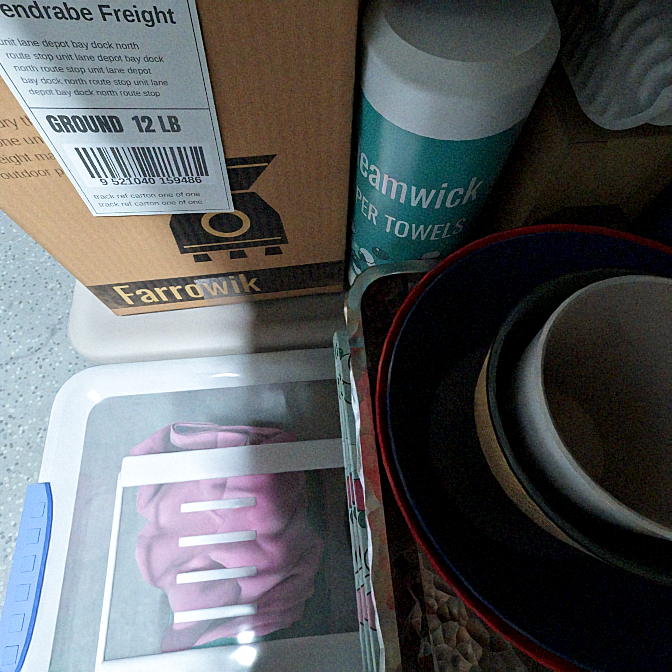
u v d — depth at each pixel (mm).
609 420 333
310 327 469
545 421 204
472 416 291
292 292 472
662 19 241
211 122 263
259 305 489
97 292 424
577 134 298
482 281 337
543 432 210
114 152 275
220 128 270
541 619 251
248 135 277
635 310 257
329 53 235
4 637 356
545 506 208
